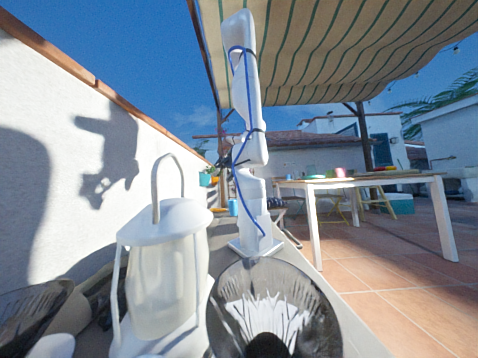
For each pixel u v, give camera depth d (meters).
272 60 1.309
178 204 0.143
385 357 0.122
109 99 0.356
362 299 0.654
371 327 0.531
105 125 0.341
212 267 0.267
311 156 2.480
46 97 0.236
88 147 0.298
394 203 1.993
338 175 1.002
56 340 0.134
